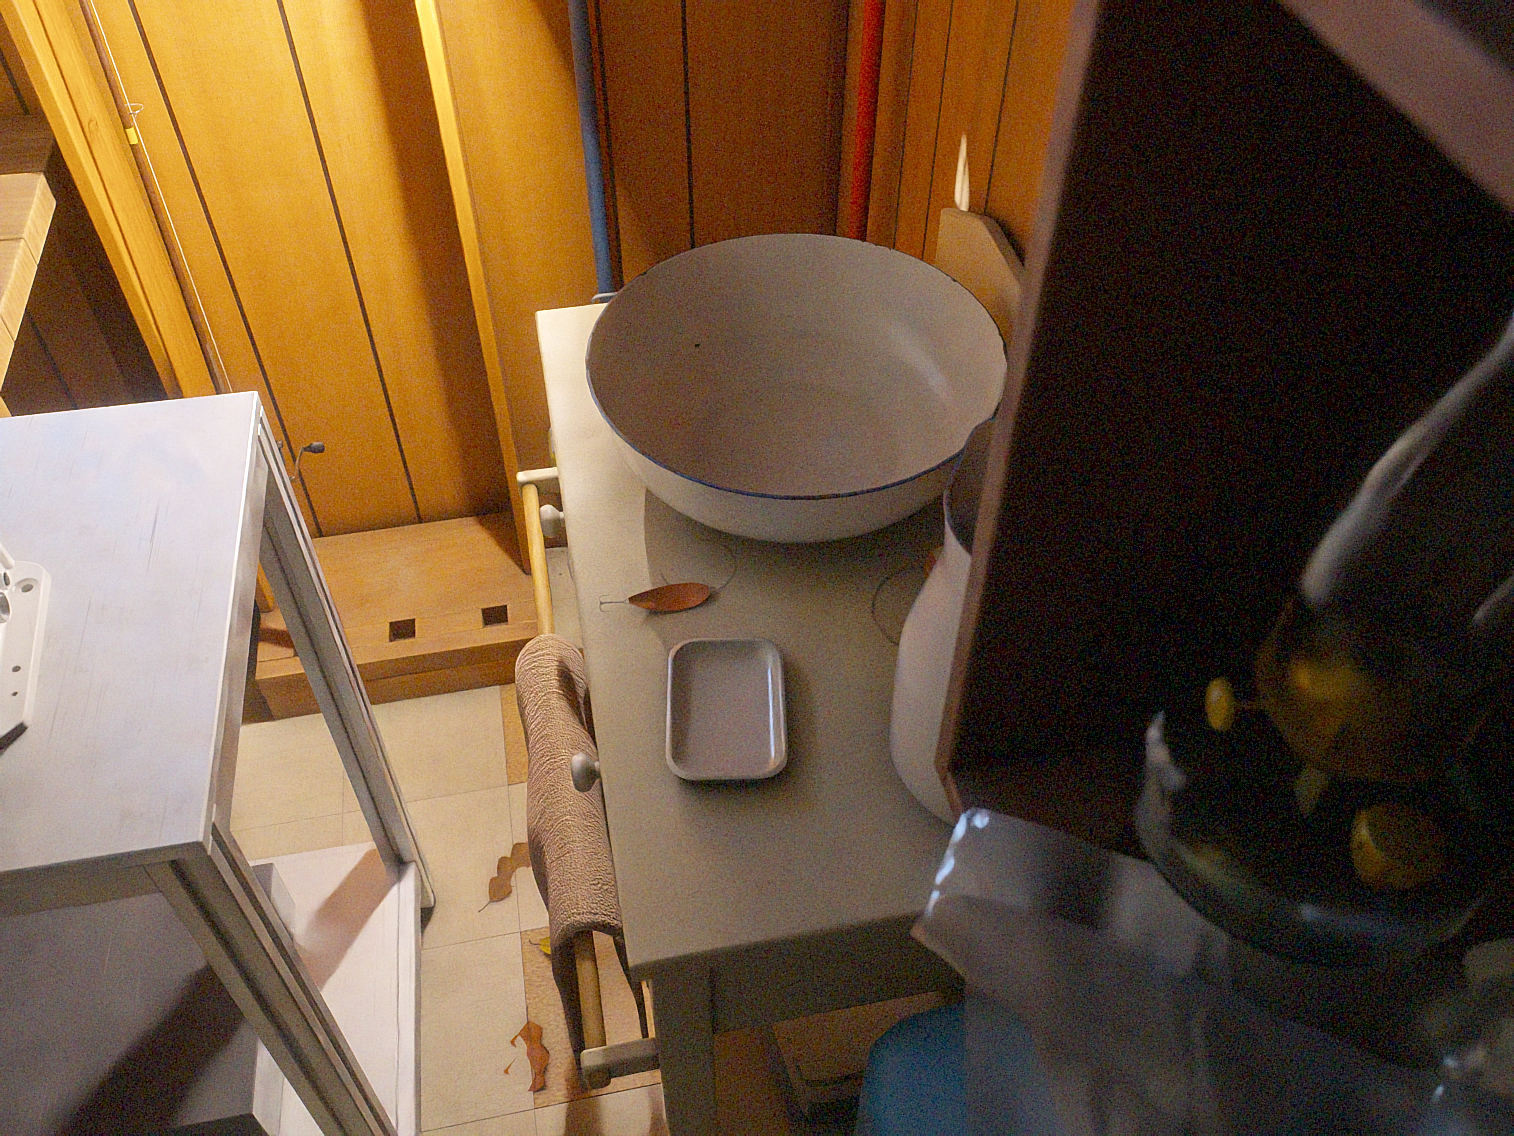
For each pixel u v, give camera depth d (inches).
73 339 62.97
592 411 45.92
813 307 47.18
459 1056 62.00
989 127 46.29
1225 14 14.18
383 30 59.07
